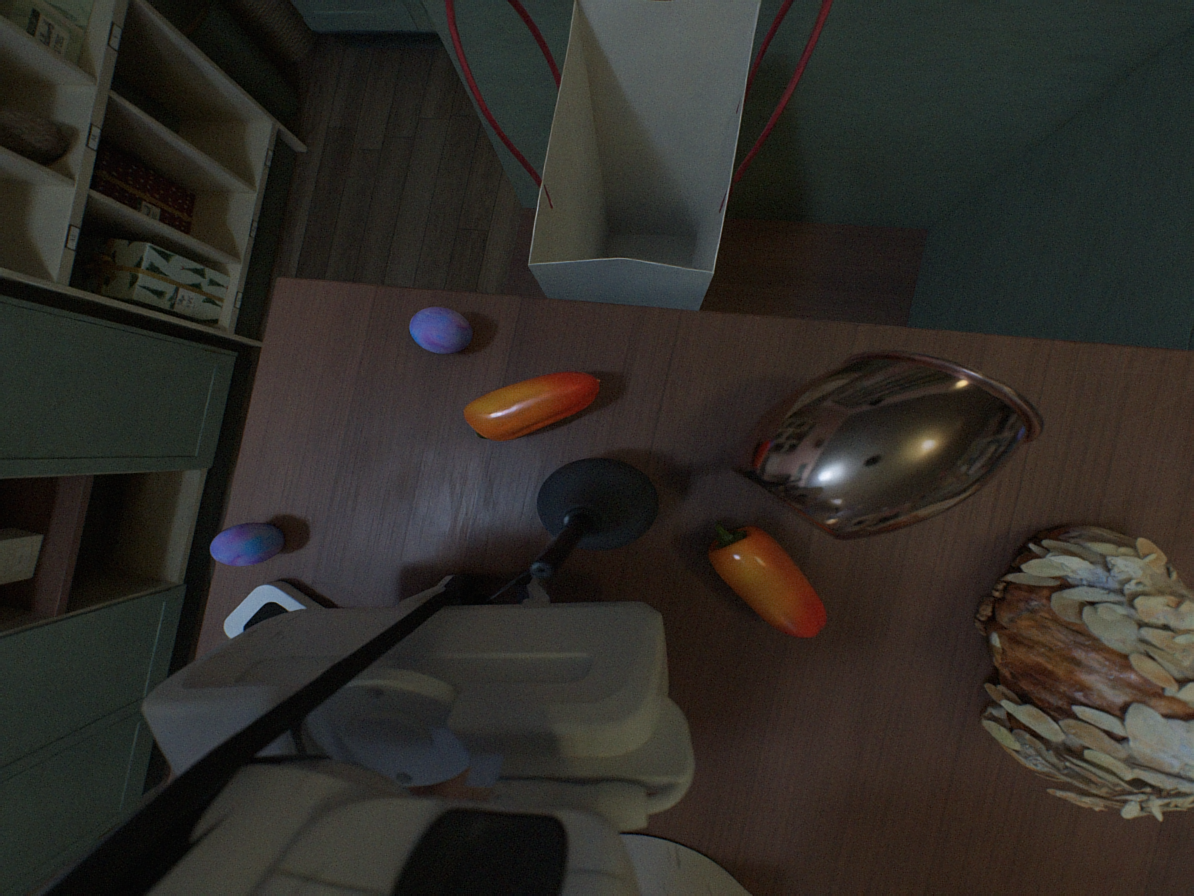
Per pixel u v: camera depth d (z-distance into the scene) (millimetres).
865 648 222
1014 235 381
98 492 1215
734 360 234
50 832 1021
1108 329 282
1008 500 215
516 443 248
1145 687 154
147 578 1202
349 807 82
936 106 351
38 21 778
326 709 132
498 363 250
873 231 527
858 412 145
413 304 258
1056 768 176
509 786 109
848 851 222
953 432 134
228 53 1085
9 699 896
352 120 1280
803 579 198
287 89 1253
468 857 76
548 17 317
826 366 228
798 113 375
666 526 236
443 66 1247
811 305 534
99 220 985
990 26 286
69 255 846
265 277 1292
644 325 240
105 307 960
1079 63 303
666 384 238
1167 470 207
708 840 230
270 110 1250
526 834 79
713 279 550
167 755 134
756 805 228
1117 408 210
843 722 223
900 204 481
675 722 127
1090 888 208
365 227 1268
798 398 169
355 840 77
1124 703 155
